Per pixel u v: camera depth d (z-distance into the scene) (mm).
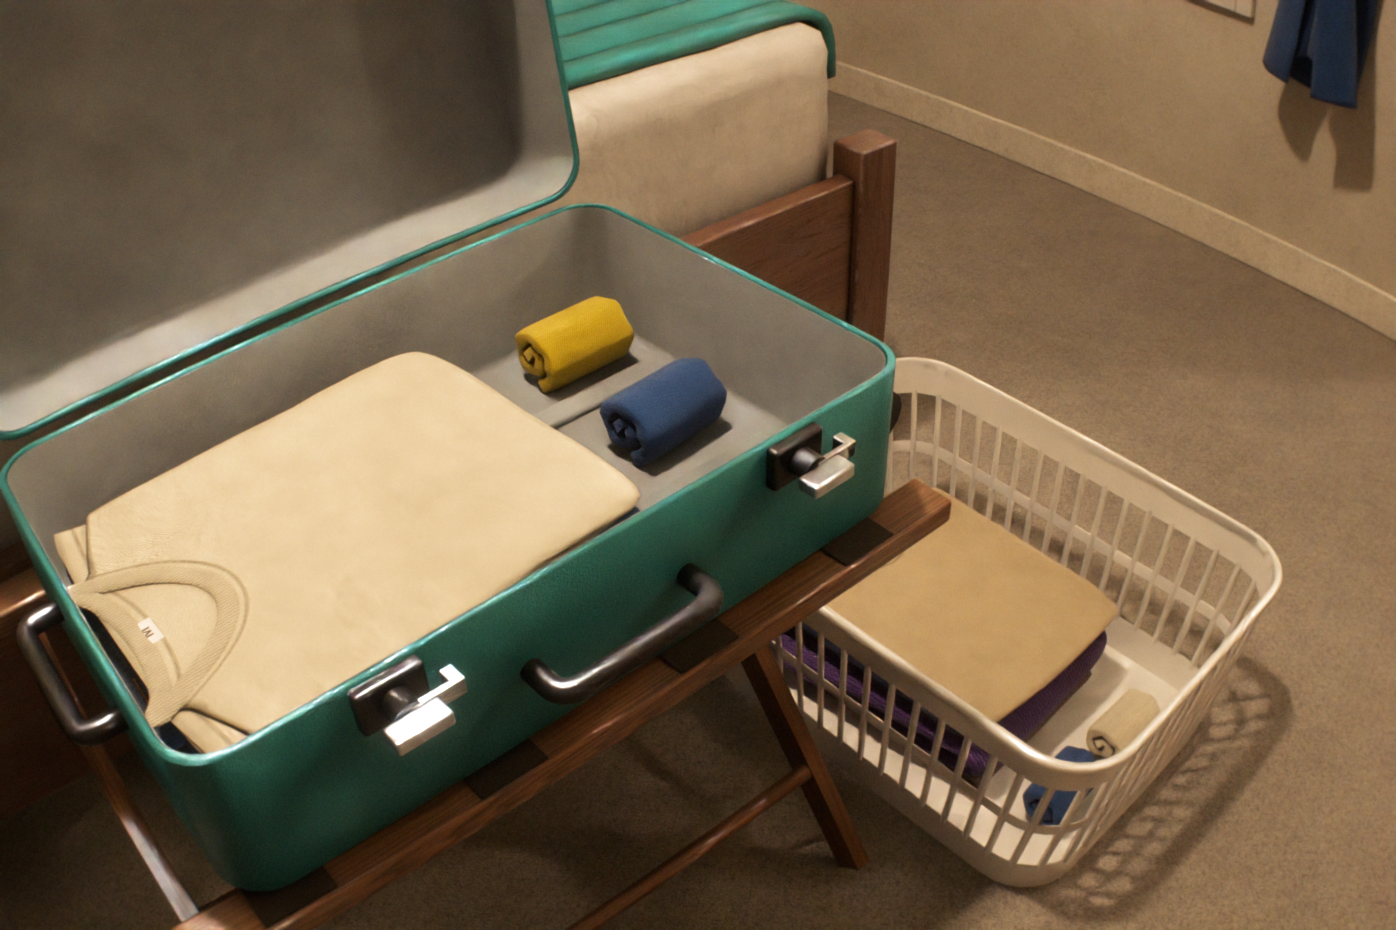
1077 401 1873
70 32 813
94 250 887
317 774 638
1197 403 1861
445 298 1003
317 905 663
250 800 612
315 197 1000
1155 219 2355
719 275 965
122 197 889
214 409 900
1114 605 1343
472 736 711
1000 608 1358
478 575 752
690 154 1319
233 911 657
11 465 790
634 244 1035
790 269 1459
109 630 736
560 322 1019
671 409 935
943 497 929
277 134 958
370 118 1008
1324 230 2050
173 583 769
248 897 663
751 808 1161
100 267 895
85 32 821
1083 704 1391
